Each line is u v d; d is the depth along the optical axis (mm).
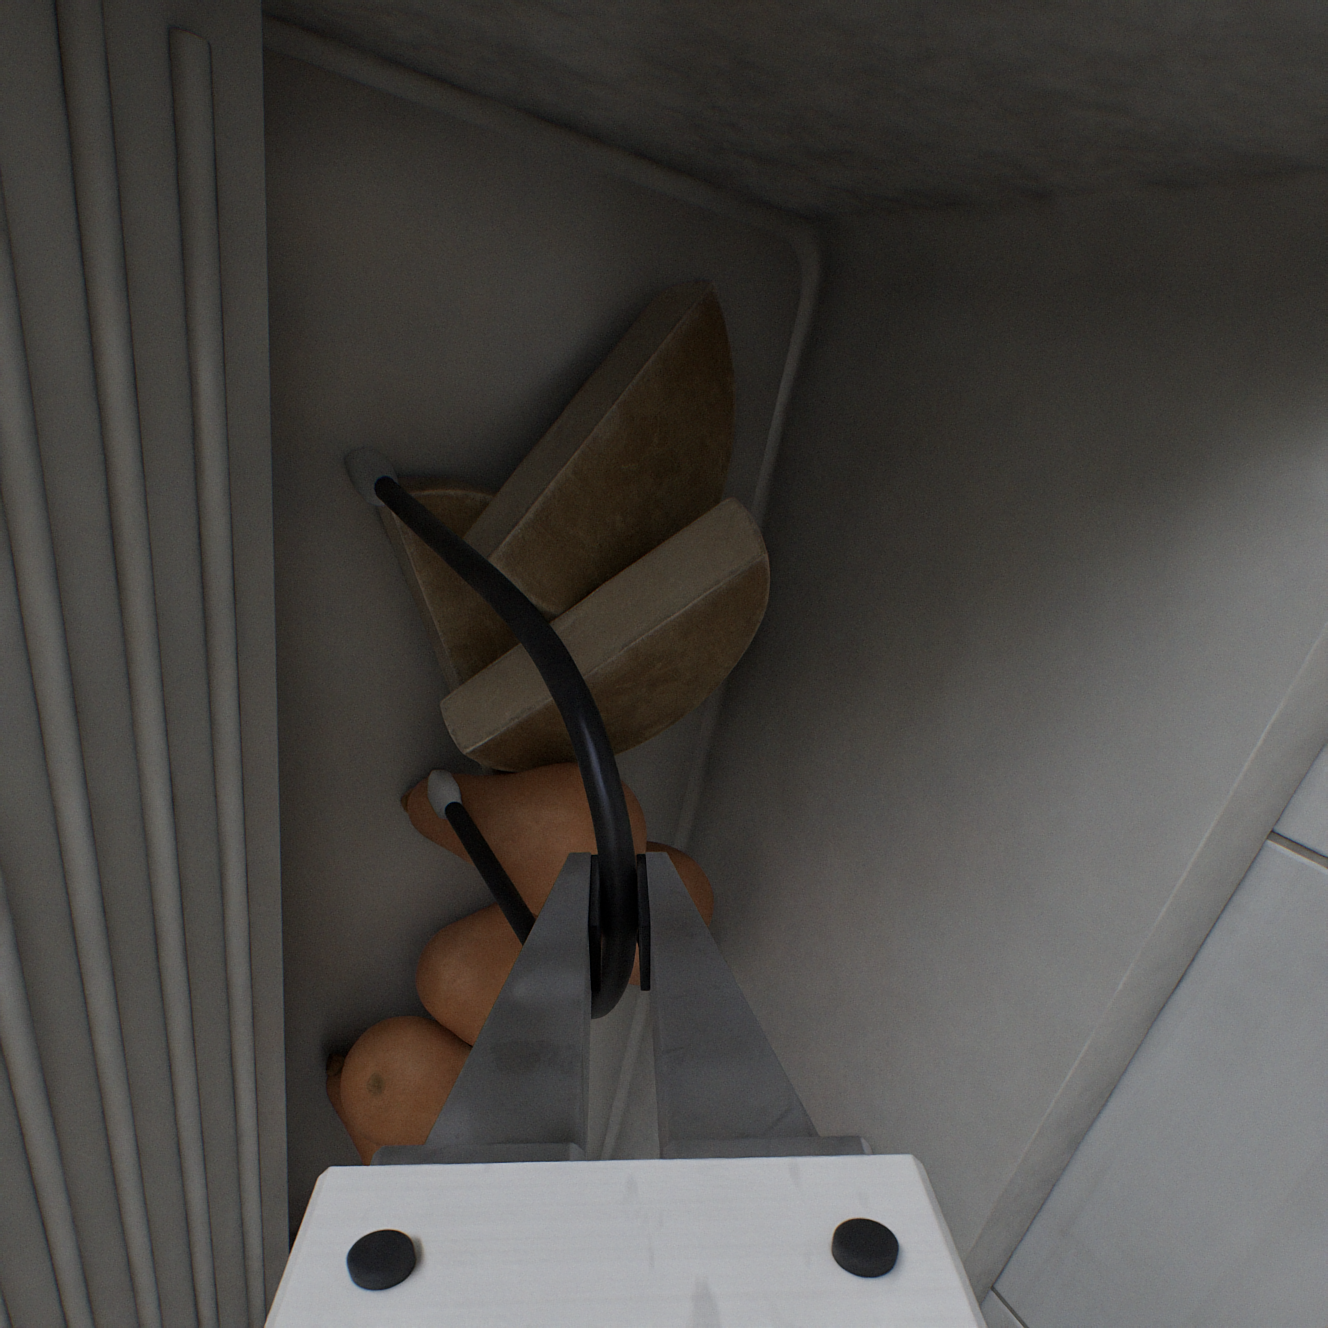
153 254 231
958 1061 342
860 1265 83
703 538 340
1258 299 231
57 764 260
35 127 200
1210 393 243
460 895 477
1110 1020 289
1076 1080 302
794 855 423
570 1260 85
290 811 417
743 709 451
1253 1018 275
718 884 485
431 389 346
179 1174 381
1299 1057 264
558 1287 82
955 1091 344
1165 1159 303
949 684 331
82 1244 349
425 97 300
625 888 198
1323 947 256
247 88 234
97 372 230
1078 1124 321
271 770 334
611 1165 95
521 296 341
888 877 368
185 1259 407
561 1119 126
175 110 221
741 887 465
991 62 189
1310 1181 264
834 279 368
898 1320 80
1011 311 296
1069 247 273
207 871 327
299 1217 561
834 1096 410
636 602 346
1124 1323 322
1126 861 275
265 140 291
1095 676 279
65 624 249
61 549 241
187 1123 365
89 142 206
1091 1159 329
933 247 318
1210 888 268
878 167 273
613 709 378
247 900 344
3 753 249
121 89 211
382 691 402
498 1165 95
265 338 265
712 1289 82
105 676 265
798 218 358
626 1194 92
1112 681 274
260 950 367
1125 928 277
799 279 375
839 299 367
